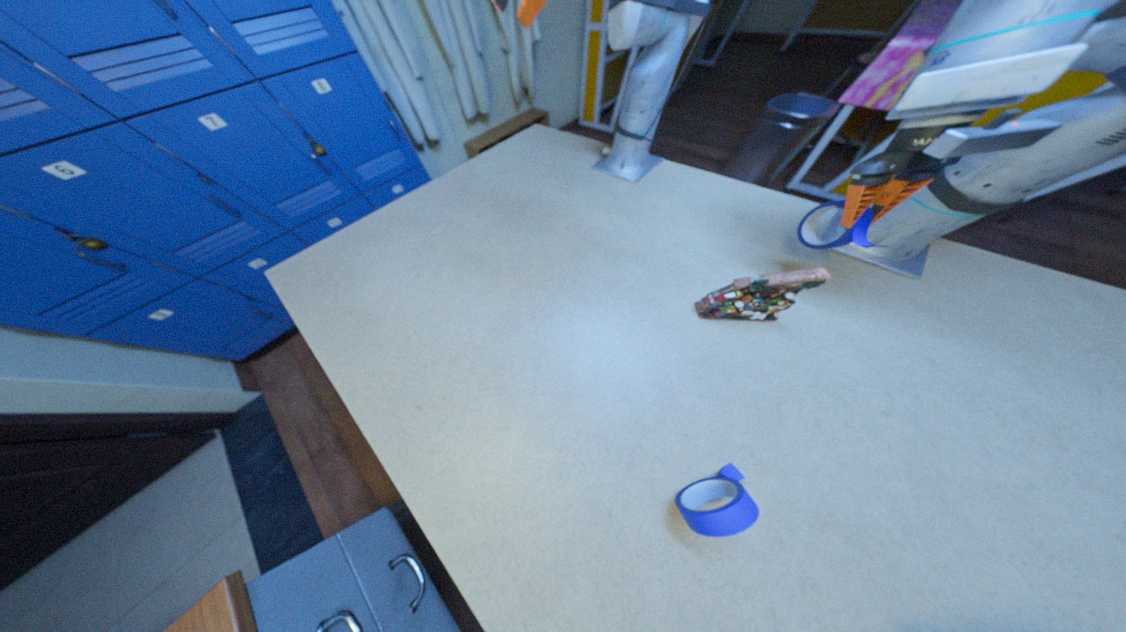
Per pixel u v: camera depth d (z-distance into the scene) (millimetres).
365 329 560
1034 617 273
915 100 277
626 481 369
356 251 711
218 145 798
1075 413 368
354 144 1048
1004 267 509
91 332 849
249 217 952
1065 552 296
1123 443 345
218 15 668
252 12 701
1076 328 433
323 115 929
